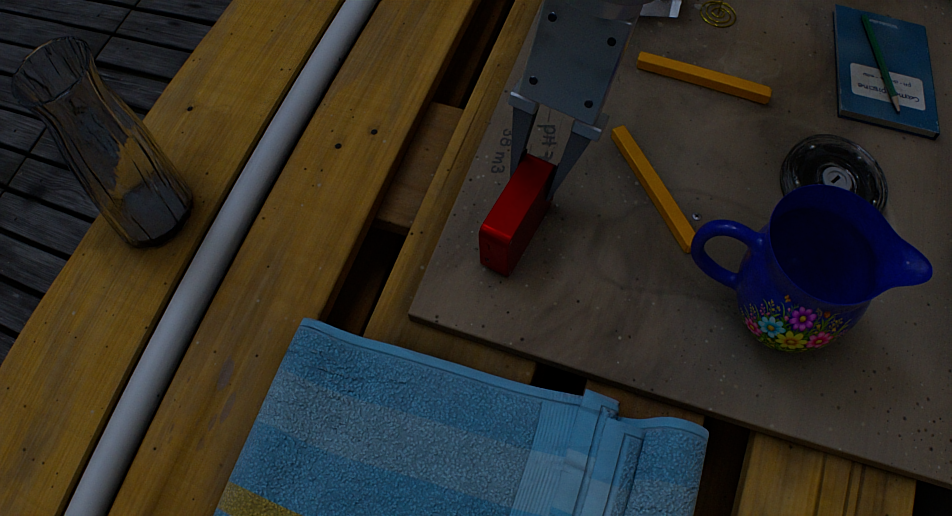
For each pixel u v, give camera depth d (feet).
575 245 2.032
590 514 1.628
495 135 2.209
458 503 1.684
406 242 2.115
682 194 2.092
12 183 5.217
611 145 2.177
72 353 1.999
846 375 1.827
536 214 1.966
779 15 2.406
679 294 1.953
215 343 1.998
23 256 4.916
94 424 1.901
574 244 2.034
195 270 2.063
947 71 2.281
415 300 1.978
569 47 1.598
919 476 1.707
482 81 2.370
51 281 4.813
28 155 5.441
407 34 2.480
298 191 2.209
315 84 2.366
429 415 1.782
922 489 3.224
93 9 6.044
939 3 2.431
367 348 1.859
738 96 2.243
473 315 1.952
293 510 1.682
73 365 1.982
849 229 1.706
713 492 2.213
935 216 2.028
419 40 2.464
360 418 1.781
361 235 2.163
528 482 1.700
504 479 1.705
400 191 2.280
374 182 2.212
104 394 1.940
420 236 2.122
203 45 2.512
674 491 1.627
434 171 2.308
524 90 1.722
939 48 2.329
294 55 2.462
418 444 1.751
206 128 2.338
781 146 2.157
